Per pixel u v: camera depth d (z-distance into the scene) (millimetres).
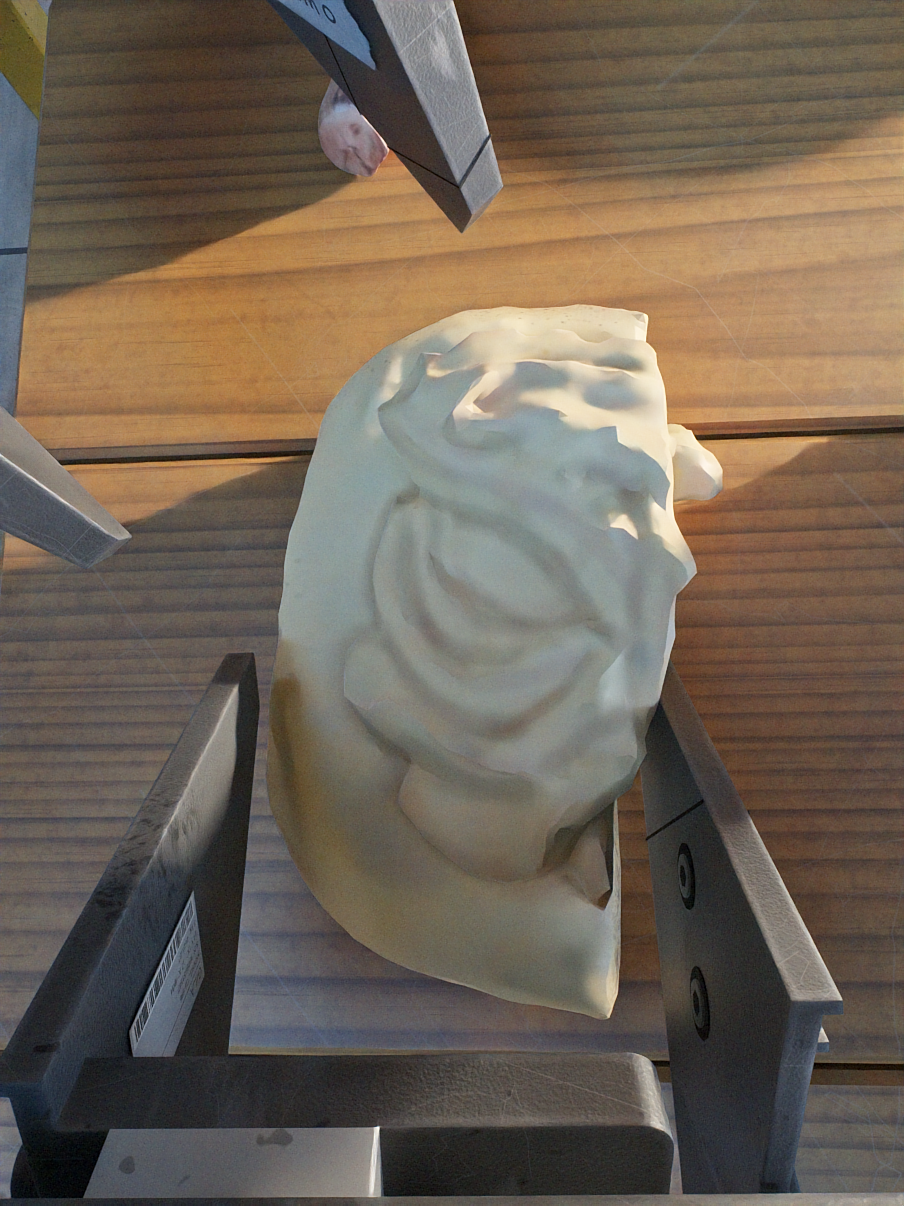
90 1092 76
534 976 139
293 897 175
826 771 171
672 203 196
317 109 208
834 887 167
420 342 163
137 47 215
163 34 215
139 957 92
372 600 153
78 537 124
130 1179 69
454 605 140
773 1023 82
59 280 205
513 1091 75
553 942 139
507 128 203
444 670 136
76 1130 73
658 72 202
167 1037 100
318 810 147
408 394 145
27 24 404
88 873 179
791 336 188
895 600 176
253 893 176
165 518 192
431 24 110
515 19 208
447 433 136
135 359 200
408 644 142
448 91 117
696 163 197
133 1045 90
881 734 172
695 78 201
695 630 178
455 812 137
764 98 199
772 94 199
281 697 152
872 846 168
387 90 121
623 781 122
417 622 144
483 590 142
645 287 193
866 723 172
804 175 195
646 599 127
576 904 140
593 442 129
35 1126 73
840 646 175
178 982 104
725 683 176
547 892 139
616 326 161
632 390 133
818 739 173
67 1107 75
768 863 94
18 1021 175
